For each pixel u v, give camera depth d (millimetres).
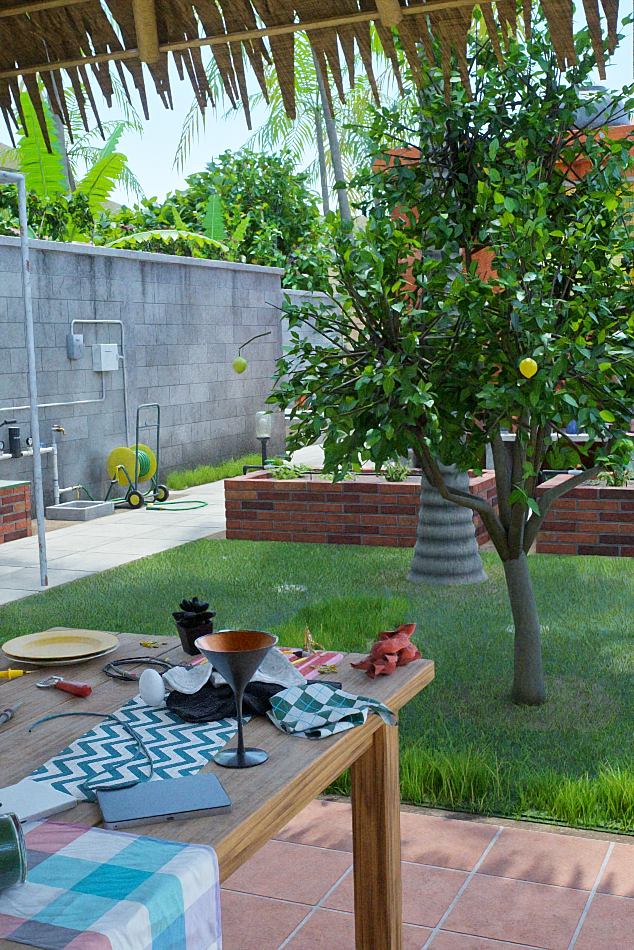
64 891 1221
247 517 7972
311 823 3178
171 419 11248
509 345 3600
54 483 9425
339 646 4879
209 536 8179
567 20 2979
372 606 5538
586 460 10070
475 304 3401
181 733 1713
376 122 4217
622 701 4128
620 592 5953
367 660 1985
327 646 4951
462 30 3089
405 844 3026
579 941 2506
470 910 2660
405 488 7464
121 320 10402
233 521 8019
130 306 10533
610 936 2522
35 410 6450
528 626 4200
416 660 2081
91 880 1245
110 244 12513
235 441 12497
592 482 7605
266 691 1809
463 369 4167
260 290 12975
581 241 3450
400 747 3457
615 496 6917
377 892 2036
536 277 3281
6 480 8969
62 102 3651
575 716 3971
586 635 5064
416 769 3355
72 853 1314
